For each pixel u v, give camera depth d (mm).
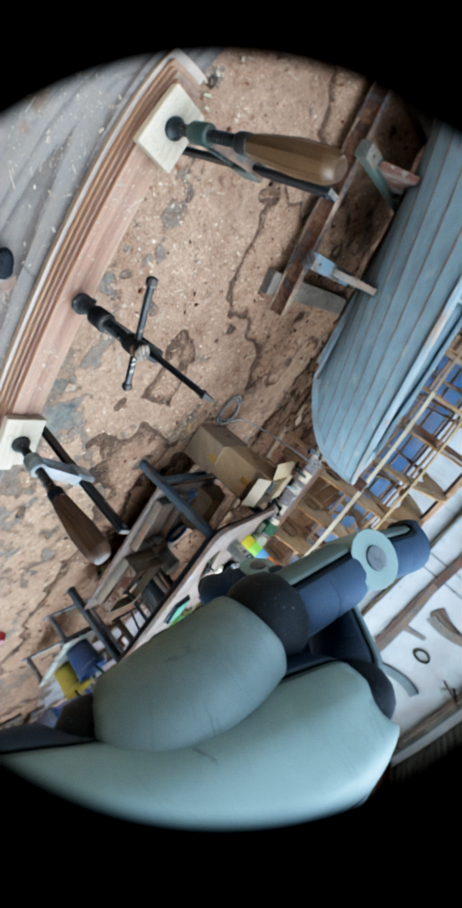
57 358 393
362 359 2080
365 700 53
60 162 299
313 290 2337
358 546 77
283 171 247
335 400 2400
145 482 2481
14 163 271
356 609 83
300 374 3374
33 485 1678
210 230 1487
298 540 3869
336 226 2170
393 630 6356
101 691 50
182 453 2615
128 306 1438
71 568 2462
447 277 1475
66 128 280
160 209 1250
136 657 55
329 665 60
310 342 3064
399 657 6355
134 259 1315
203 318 1832
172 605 2094
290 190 1668
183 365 1959
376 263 1971
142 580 2704
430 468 6224
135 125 299
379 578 75
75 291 358
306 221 1922
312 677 57
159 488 2152
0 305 347
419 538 86
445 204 1420
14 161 270
